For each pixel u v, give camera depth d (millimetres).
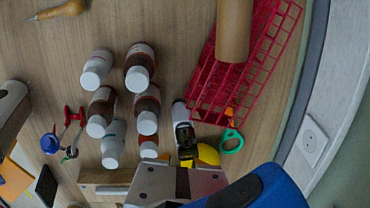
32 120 391
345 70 277
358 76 248
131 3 307
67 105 388
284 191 82
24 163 1581
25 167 1612
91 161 481
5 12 254
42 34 301
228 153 512
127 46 346
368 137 266
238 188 95
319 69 349
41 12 266
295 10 345
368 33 210
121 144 369
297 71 494
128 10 313
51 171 487
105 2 298
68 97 379
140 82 269
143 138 388
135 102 341
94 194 480
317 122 367
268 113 475
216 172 201
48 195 440
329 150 329
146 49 318
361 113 285
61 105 385
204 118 359
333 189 352
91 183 456
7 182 498
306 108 424
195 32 351
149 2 311
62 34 311
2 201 1916
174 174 189
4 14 256
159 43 353
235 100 440
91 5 296
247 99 444
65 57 335
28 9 268
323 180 392
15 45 296
